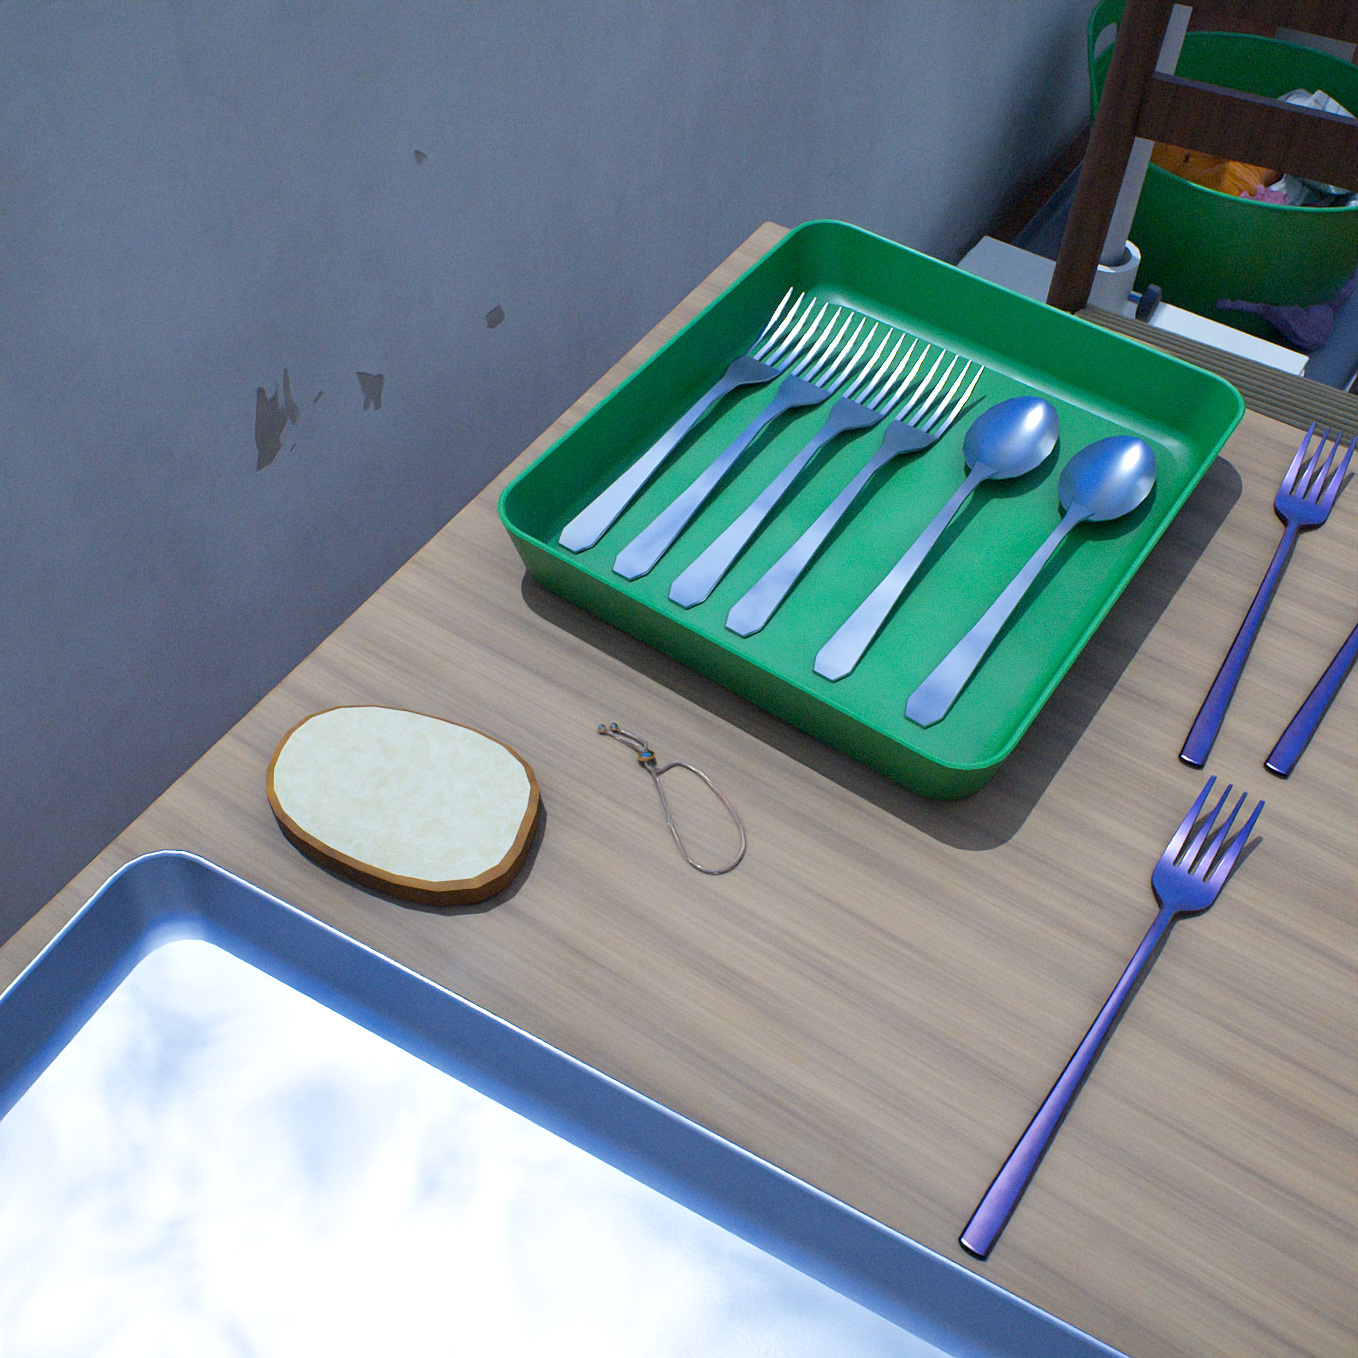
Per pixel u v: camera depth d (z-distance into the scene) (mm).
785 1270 482
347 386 1005
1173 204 1817
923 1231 494
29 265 745
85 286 780
